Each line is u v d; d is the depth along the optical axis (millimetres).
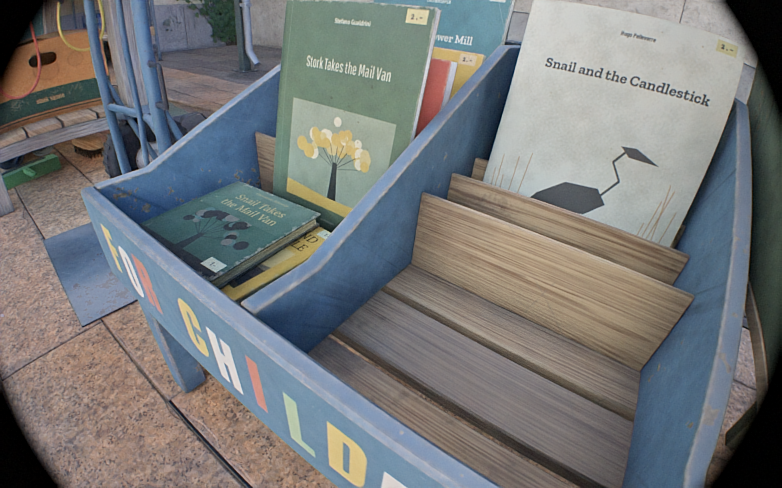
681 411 193
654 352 290
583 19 345
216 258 320
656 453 196
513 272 342
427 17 304
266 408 251
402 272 404
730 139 296
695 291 258
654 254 321
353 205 411
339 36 360
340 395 182
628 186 365
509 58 433
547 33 368
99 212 318
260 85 465
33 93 902
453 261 379
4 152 824
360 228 294
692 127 317
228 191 428
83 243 812
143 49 529
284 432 252
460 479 151
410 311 354
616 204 376
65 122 950
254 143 494
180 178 422
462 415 275
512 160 428
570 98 374
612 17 329
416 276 400
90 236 838
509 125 419
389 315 347
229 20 4274
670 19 2138
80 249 792
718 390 171
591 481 225
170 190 417
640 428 242
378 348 313
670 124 327
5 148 823
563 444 248
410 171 329
